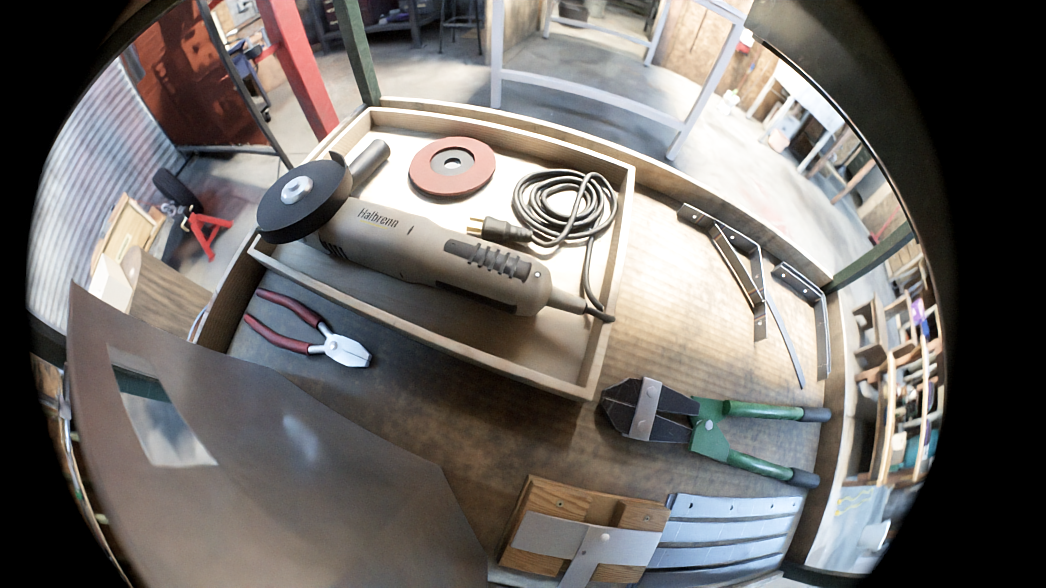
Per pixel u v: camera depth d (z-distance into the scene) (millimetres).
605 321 240
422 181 325
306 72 528
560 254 305
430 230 246
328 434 172
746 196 1032
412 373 260
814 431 211
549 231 304
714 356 267
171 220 646
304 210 235
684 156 1098
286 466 96
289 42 412
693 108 786
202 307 560
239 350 257
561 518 184
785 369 255
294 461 105
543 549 170
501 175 350
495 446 235
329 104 680
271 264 259
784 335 272
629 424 228
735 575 138
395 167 356
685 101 1374
